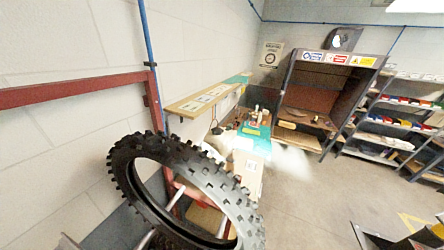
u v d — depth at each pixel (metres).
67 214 0.478
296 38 2.582
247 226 0.348
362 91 1.910
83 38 0.403
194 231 0.686
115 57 0.493
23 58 0.318
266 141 1.649
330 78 2.511
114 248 0.713
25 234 0.394
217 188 0.329
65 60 0.380
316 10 2.312
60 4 0.348
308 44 2.552
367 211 1.845
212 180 0.331
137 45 0.556
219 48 1.270
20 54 0.313
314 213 1.759
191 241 0.632
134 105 0.611
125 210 0.717
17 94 0.293
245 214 0.344
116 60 0.499
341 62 1.839
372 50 2.264
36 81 0.343
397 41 2.117
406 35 2.057
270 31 2.691
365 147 2.833
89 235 0.571
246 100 3.526
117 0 0.456
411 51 2.107
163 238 0.875
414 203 2.018
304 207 1.816
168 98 0.804
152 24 0.593
